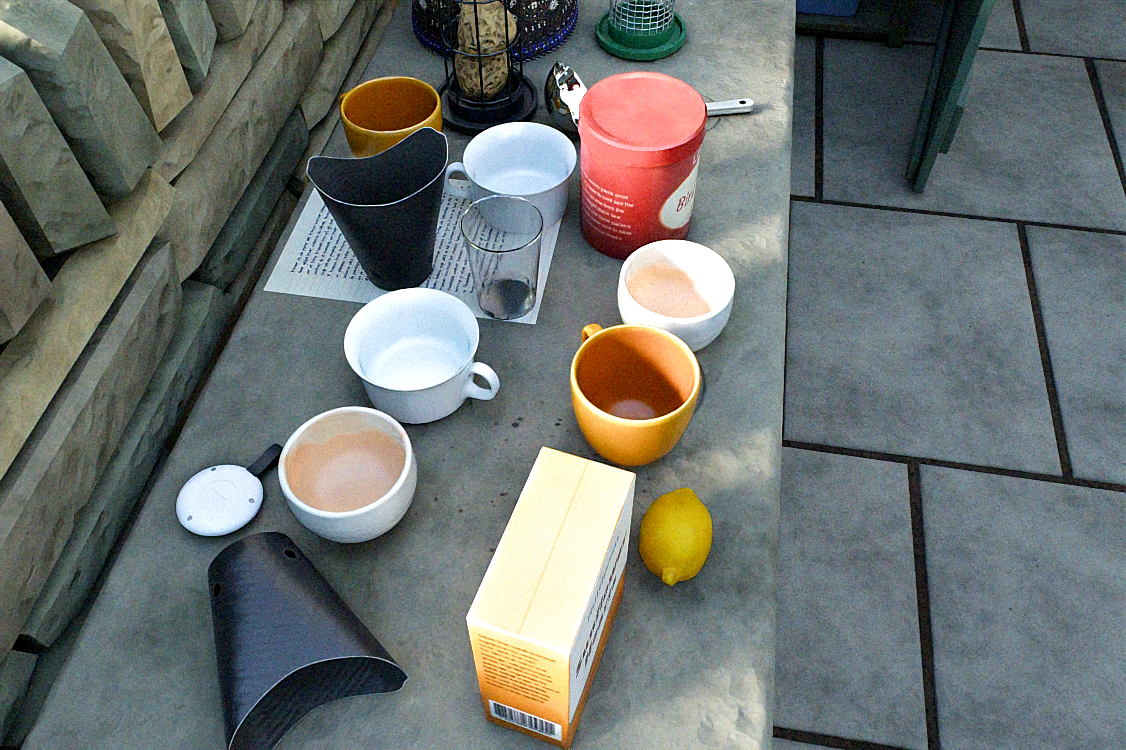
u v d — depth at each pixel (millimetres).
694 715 588
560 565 487
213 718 590
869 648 1423
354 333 717
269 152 925
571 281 819
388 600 638
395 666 582
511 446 714
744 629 623
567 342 777
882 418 1684
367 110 883
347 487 667
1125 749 1329
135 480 721
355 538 621
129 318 687
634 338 686
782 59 1020
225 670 550
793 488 1596
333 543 665
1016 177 2081
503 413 733
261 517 678
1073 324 1816
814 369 1755
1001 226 1986
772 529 670
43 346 616
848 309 1846
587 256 838
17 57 584
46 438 614
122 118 656
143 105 699
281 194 966
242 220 870
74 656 616
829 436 1662
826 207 2027
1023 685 1386
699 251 749
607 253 833
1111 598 1469
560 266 831
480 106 958
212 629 626
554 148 867
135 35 659
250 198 886
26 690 634
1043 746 1333
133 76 679
